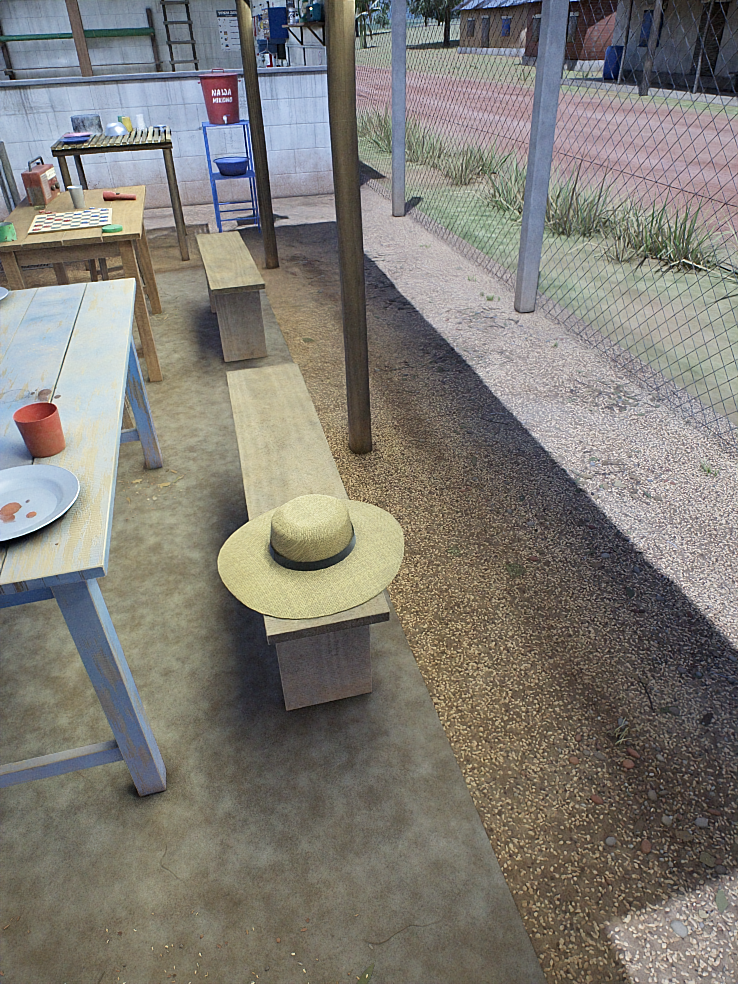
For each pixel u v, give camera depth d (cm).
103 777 154.7
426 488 249.9
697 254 464.1
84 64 590.2
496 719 165.9
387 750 159.1
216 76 503.0
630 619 192.6
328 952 123.9
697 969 120.2
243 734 163.6
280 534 142.3
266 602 138.6
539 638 187.6
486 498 243.8
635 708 167.5
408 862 137.3
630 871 134.9
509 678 176.3
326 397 313.6
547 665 179.6
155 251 534.7
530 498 243.1
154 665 182.2
